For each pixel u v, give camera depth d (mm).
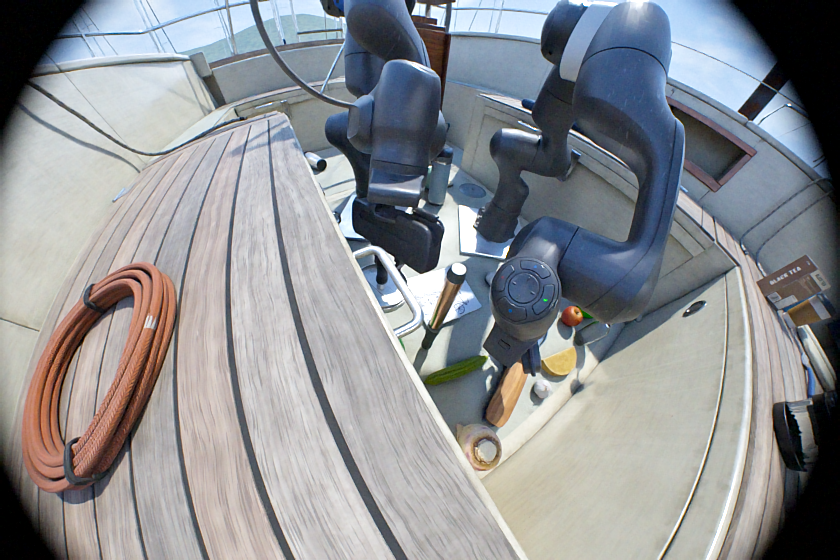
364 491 78
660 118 101
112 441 57
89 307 92
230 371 102
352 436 90
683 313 325
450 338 552
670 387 212
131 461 62
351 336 117
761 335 122
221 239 158
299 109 916
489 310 601
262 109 801
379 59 343
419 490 78
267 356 108
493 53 824
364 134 233
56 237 123
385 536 67
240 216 176
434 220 256
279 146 277
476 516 71
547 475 263
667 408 187
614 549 92
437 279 632
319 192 207
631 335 487
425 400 108
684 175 439
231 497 66
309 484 76
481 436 308
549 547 139
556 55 181
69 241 146
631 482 143
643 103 105
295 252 149
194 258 145
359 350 113
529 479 282
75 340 85
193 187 220
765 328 130
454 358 524
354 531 66
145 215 191
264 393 97
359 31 201
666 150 108
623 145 144
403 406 99
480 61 912
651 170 126
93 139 181
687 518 66
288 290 133
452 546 64
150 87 329
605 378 412
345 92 955
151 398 83
